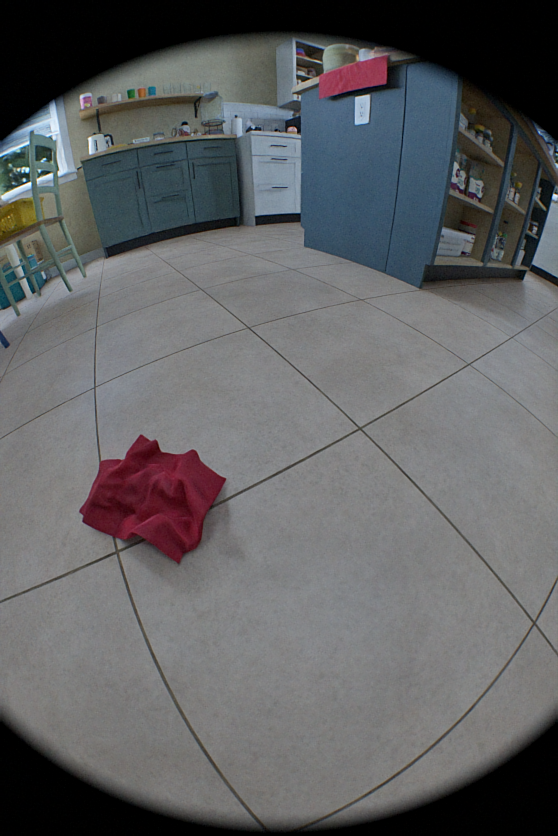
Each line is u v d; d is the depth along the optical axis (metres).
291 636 0.215
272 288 0.777
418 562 0.256
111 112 0.929
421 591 0.234
